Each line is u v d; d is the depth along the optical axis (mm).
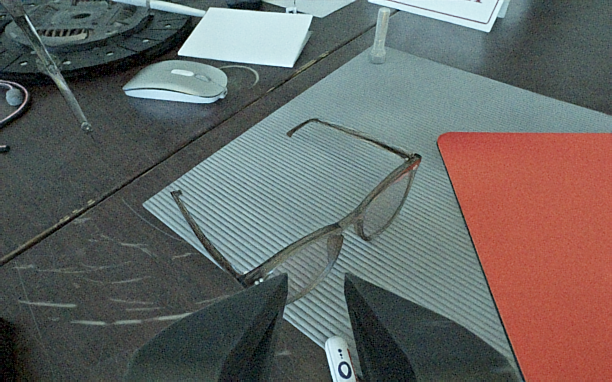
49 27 428
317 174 275
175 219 246
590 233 231
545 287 205
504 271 212
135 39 416
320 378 179
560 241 227
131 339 193
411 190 262
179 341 76
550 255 220
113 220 250
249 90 365
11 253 233
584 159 279
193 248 233
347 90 357
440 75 376
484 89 357
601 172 269
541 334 186
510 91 354
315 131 311
